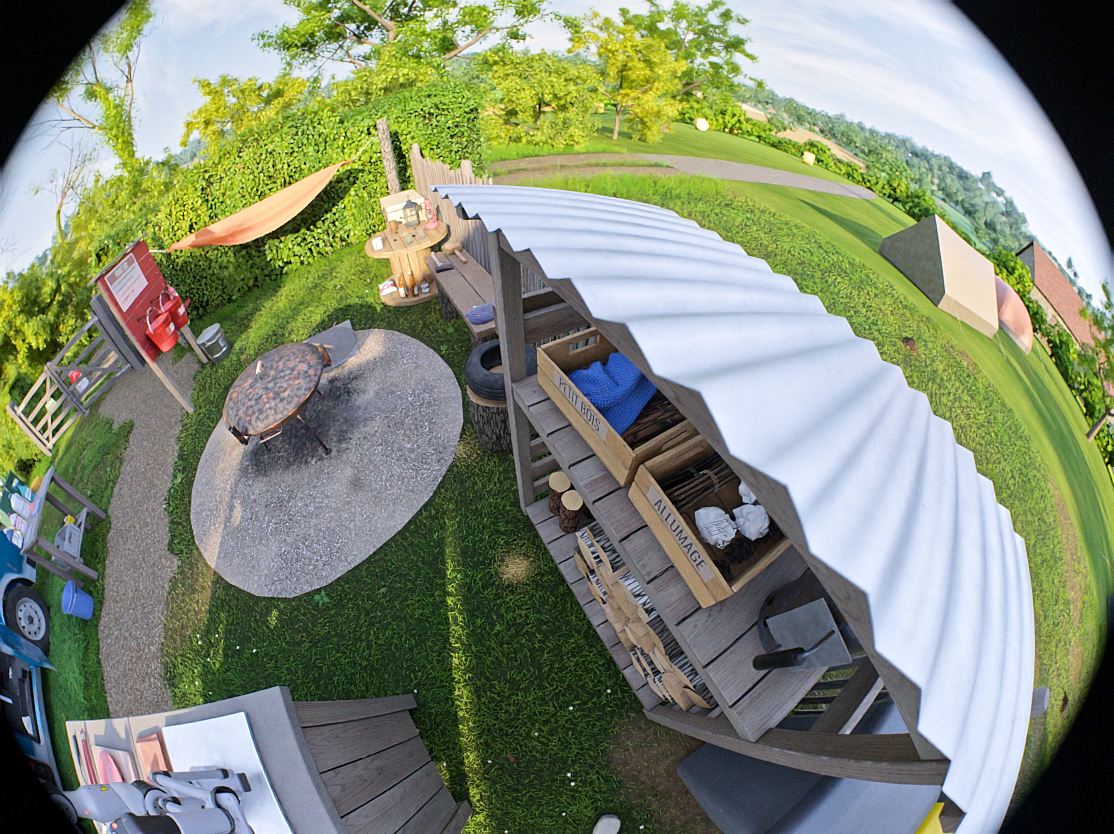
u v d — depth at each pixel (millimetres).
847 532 160
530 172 5817
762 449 196
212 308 3170
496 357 1715
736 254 572
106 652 848
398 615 1345
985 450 1734
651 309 304
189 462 1812
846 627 328
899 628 118
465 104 2987
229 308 3188
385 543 1542
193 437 1953
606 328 431
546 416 862
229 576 1368
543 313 830
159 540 1432
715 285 369
